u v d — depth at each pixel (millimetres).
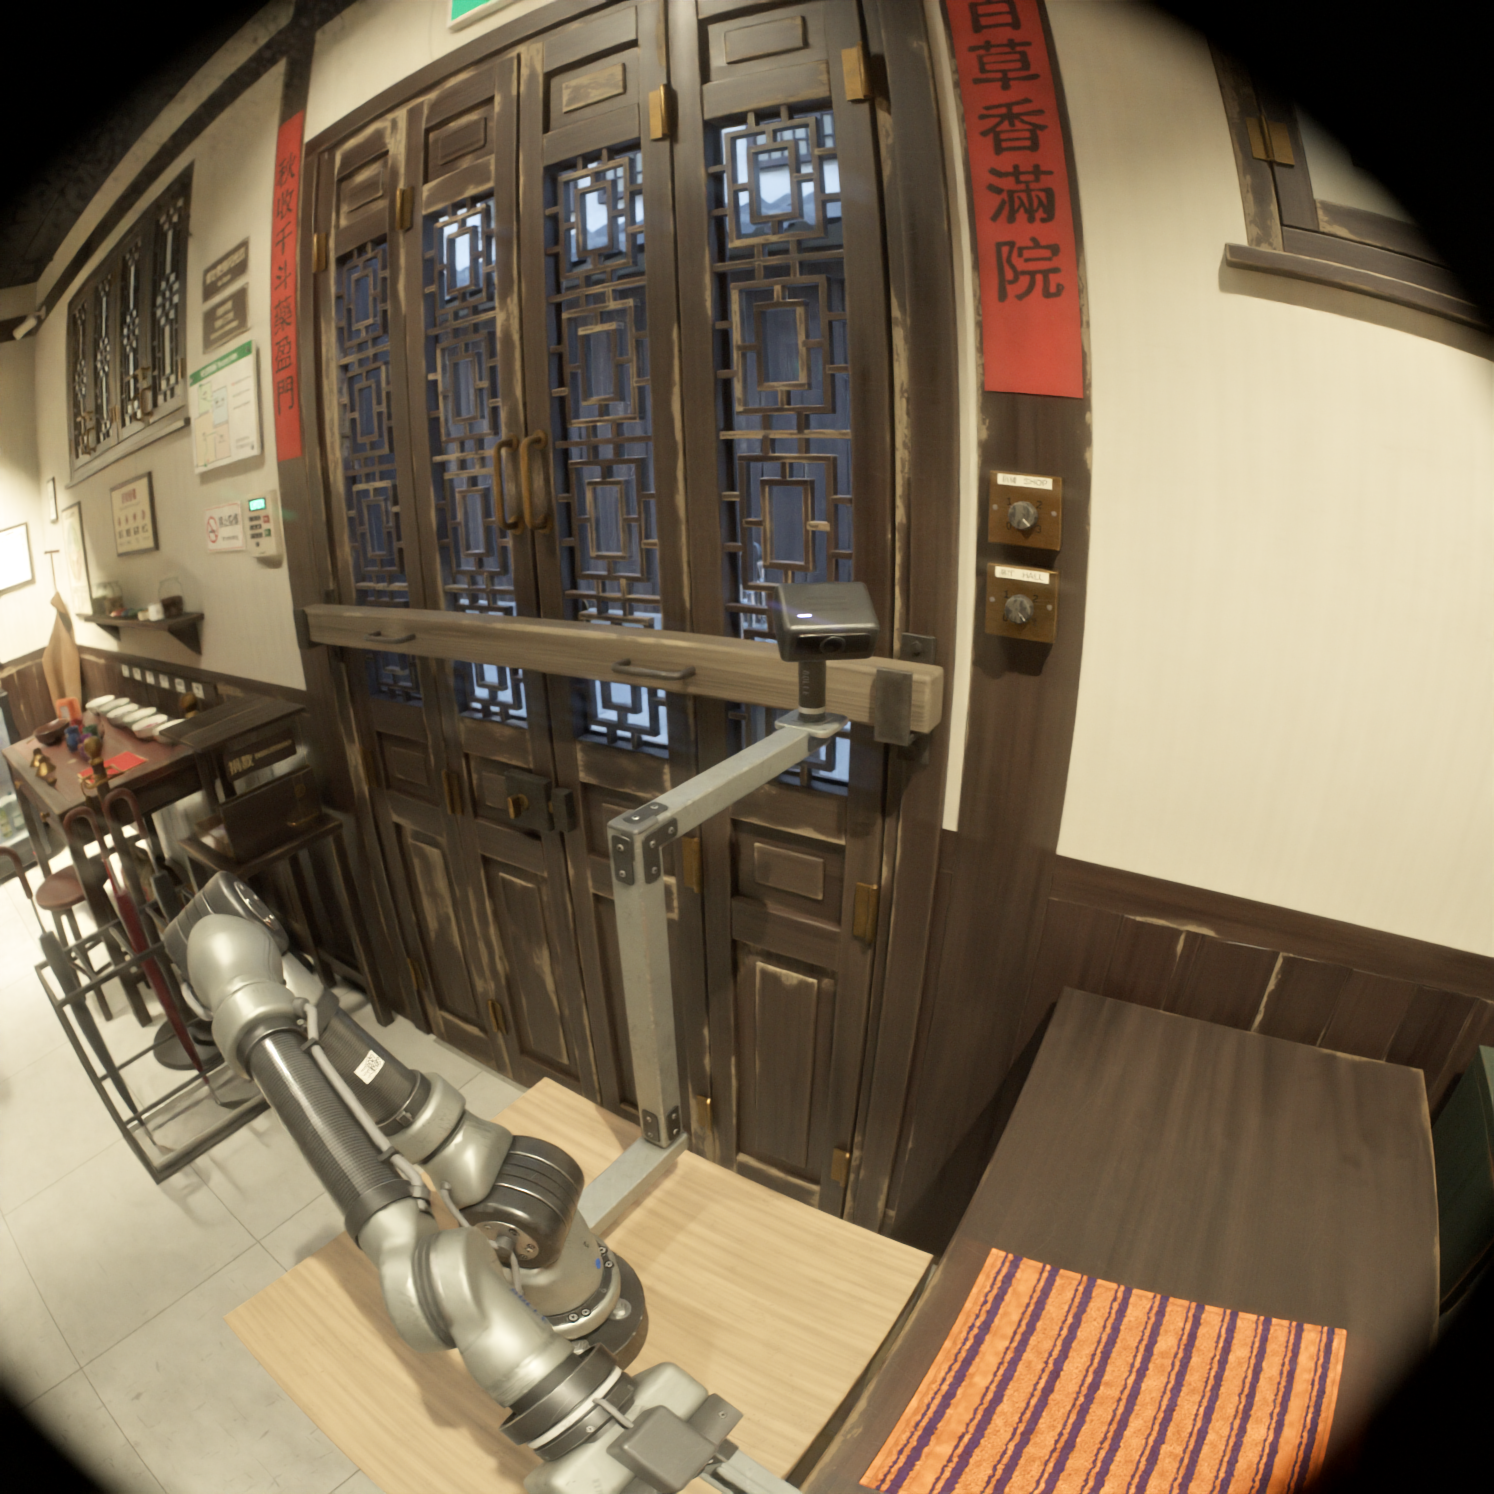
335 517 1564
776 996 1383
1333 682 729
